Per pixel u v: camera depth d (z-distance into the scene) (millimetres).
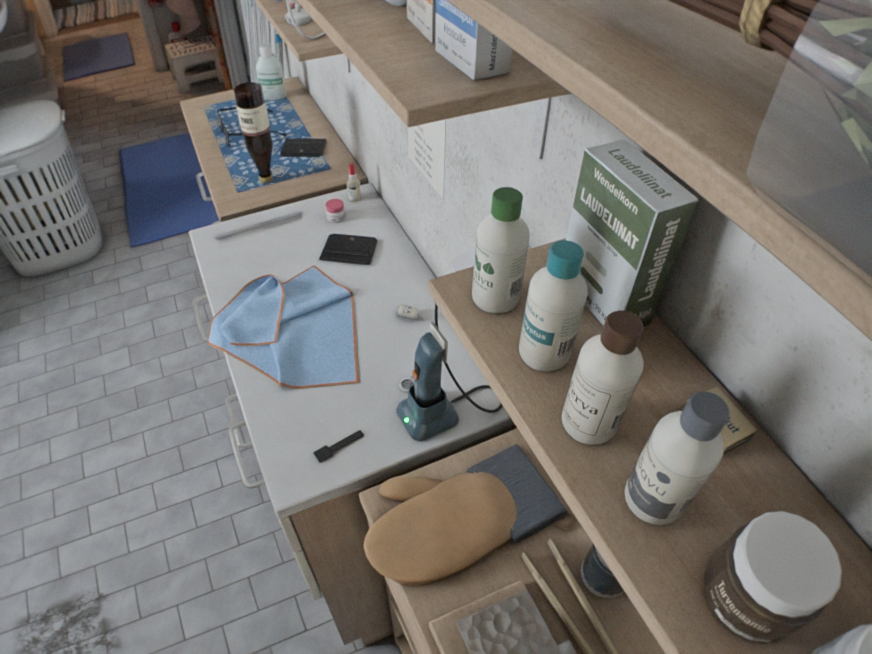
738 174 234
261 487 1805
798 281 435
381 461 911
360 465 905
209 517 1733
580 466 484
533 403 525
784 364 471
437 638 728
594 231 551
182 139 3102
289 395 987
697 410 371
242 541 1689
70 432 1906
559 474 480
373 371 1025
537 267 642
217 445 1897
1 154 1975
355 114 1344
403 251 1233
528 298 506
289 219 1296
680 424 386
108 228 2615
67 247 2436
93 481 1792
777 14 252
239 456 1011
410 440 937
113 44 3977
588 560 749
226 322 1066
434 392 894
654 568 428
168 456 1863
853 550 435
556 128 661
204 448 1888
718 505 462
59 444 1873
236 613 1553
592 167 523
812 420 461
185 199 2752
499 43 526
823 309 422
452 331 1090
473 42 518
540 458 500
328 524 949
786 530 379
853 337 405
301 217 1301
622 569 428
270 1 1327
